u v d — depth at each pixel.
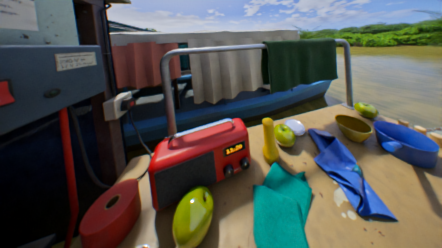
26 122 0.160
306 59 0.485
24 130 0.391
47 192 0.410
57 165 0.416
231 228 0.228
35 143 0.399
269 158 0.338
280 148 0.392
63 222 0.420
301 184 0.282
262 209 0.239
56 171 0.415
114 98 0.414
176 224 0.207
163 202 0.247
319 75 0.516
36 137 0.400
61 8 0.285
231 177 0.315
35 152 0.399
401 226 0.218
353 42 13.241
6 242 0.377
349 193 0.260
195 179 0.271
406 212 0.235
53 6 0.271
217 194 0.281
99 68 0.270
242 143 0.315
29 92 0.165
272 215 0.234
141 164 0.366
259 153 0.379
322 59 0.515
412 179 0.287
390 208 0.242
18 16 0.219
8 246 0.378
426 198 0.253
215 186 0.297
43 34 0.249
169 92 0.376
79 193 0.430
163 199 0.247
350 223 0.225
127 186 0.264
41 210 0.406
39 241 0.273
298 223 0.227
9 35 0.207
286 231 0.218
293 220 0.231
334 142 0.351
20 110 0.156
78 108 0.419
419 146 0.355
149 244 0.215
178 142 0.302
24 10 0.226
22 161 0.389
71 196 0.299
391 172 0.305
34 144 0.398
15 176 0.385
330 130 0.456
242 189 0.288
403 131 0.385
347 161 0.323
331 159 0.337
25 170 0.391
